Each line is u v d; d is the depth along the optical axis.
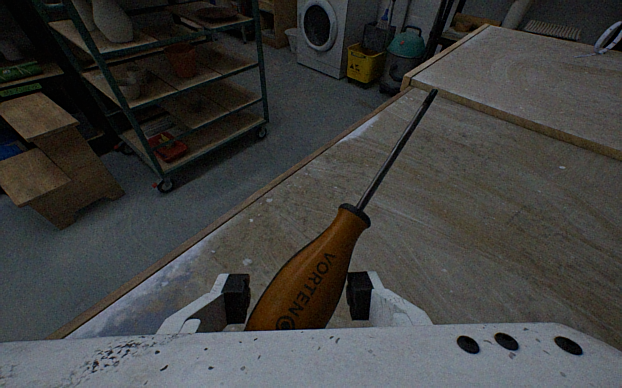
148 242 1.338
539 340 0.081
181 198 1.544
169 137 1.657
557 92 0.613
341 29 2.368
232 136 1.723
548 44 0.850
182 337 0.081
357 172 0.422
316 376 0.069
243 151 1.861
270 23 3.343
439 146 0.480
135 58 1.608
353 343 0.079
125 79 1.234
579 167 0.456
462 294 0.293
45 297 1.139
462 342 0.078
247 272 0.300
